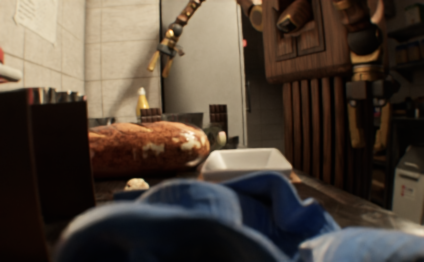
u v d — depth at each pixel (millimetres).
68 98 628
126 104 1327
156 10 1314
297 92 744
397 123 1703
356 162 656
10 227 118
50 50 873
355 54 480
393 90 486
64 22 994
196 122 864
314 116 694
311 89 696
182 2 1349
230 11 1386
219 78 1401
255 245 85
